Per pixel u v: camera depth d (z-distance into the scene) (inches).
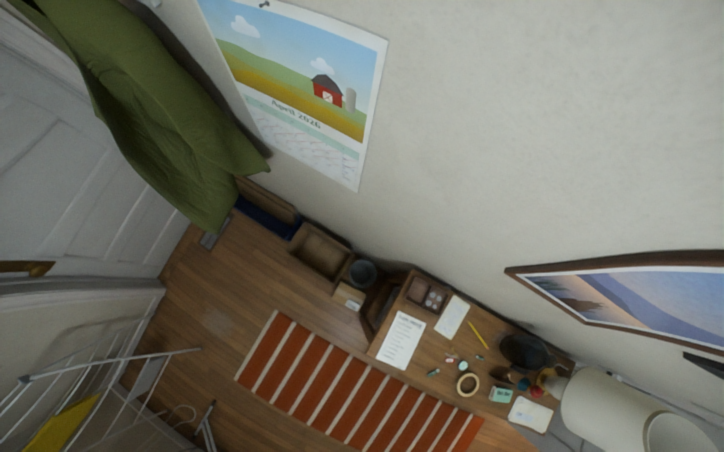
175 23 12.97
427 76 8.77
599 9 3.97
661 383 23.65
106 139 34.40
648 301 11.07
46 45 20.27
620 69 4.56
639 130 5.35
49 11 9.05
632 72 4.47
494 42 6.14
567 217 10.71
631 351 19.99
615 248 9.95
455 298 39.46
